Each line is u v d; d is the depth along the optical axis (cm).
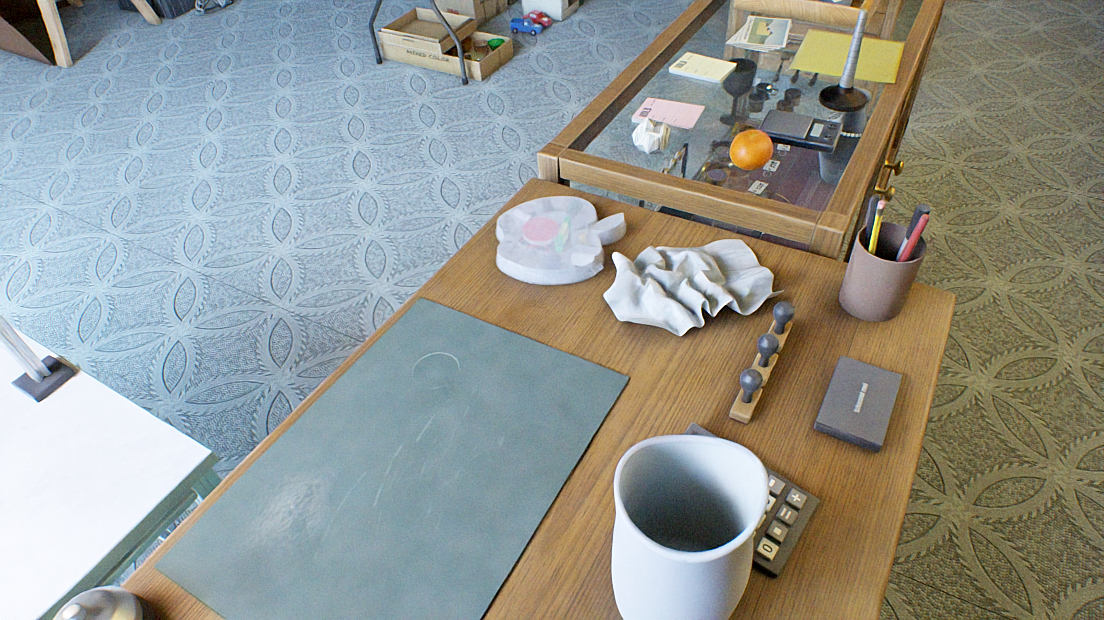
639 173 108.3
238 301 232.9
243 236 258.3
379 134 306.7
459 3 377.7
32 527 78.1
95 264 251.0
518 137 300.2
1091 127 286.6
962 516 166.4
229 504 72.7
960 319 212.2
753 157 104.5
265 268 244.5
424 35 354.0
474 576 66.0
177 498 82.3
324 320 224.6
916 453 73.8
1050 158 271.5
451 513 70.8
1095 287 219.3
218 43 387.1
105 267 249.4
